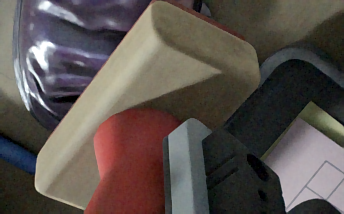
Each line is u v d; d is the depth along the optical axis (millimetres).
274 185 151
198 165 148
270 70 305
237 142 150
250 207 136
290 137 343
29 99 353
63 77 338
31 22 336
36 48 338
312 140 341
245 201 136
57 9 330
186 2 325
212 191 143
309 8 330
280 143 344
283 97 340
